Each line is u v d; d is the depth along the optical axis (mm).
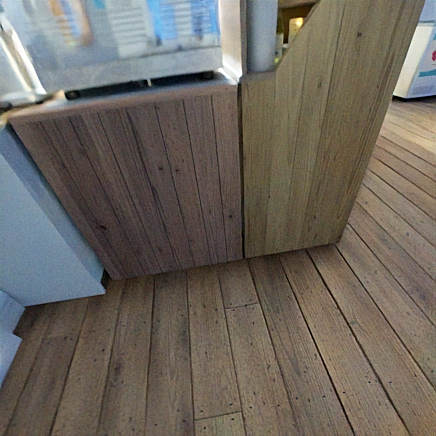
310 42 697
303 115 842
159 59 707
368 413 769
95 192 929
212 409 821
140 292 1225
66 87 719
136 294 1217
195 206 1043
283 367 902
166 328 1065
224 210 1081
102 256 1166
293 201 1102
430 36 2593
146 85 847
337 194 1112
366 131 916
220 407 824
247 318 1067
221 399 842
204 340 1010
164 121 791
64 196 920
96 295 1234
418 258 1218
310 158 963
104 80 722
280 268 1260
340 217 1219
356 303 1067
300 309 1082
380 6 660
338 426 753
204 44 697
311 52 715
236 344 985
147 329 1069
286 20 1164
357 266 1219
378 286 1120
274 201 1086
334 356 912
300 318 1043
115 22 636
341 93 808
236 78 764
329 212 1184
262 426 773
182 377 908
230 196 1034
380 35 707
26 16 601
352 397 807
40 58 662
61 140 782
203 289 1205
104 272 1272
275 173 988
